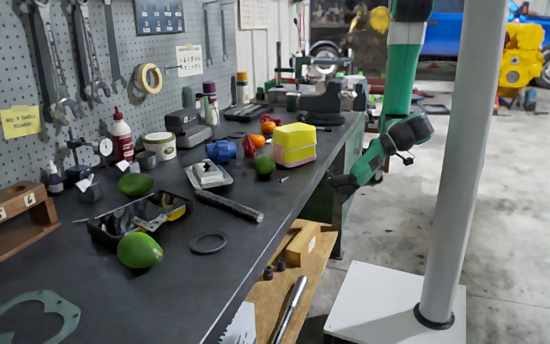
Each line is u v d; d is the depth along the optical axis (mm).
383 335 1320
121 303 644
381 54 6262
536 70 5528
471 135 1076
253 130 1672
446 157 1155
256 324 1517
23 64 939
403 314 1414
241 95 2085
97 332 579
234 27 2031
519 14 7480
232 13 1992
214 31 1840
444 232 1217
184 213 926
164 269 735
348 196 977
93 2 1128
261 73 2592
